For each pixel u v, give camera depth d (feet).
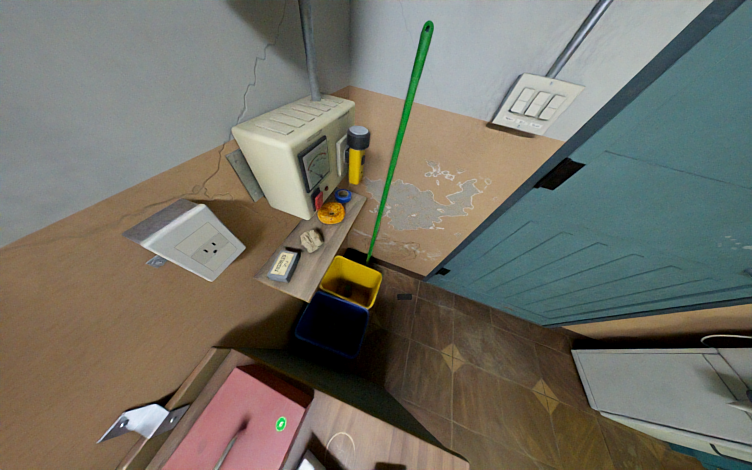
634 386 2.841
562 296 3.112
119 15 0.459
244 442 0.821
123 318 0.675
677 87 1.133
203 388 1.090
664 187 1.528
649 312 2.661
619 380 3.013
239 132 0.787
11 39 0.356
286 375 1.179
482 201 2.197
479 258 3.089
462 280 3.866
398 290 4.202
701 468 2.955
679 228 1.722
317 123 0.932
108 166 0.522
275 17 0.837
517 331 3.969
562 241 2.303
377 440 1.051
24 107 0.388
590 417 3.182
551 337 3.986
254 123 0.836
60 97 0.422
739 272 1.840
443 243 3.058
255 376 0.988
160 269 0.737
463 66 1.372
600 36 1.081
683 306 2.390
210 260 0.805
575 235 2.179
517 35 1.180
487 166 1.867
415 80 1.454
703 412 2.253
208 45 0.644
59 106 0.424
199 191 0.778
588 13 1.039
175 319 0.868
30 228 0.441
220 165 0.826
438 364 3.380
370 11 1.319
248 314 1.422
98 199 0.525
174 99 0.607
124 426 0.803
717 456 2.671
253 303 1.436
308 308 2.598
